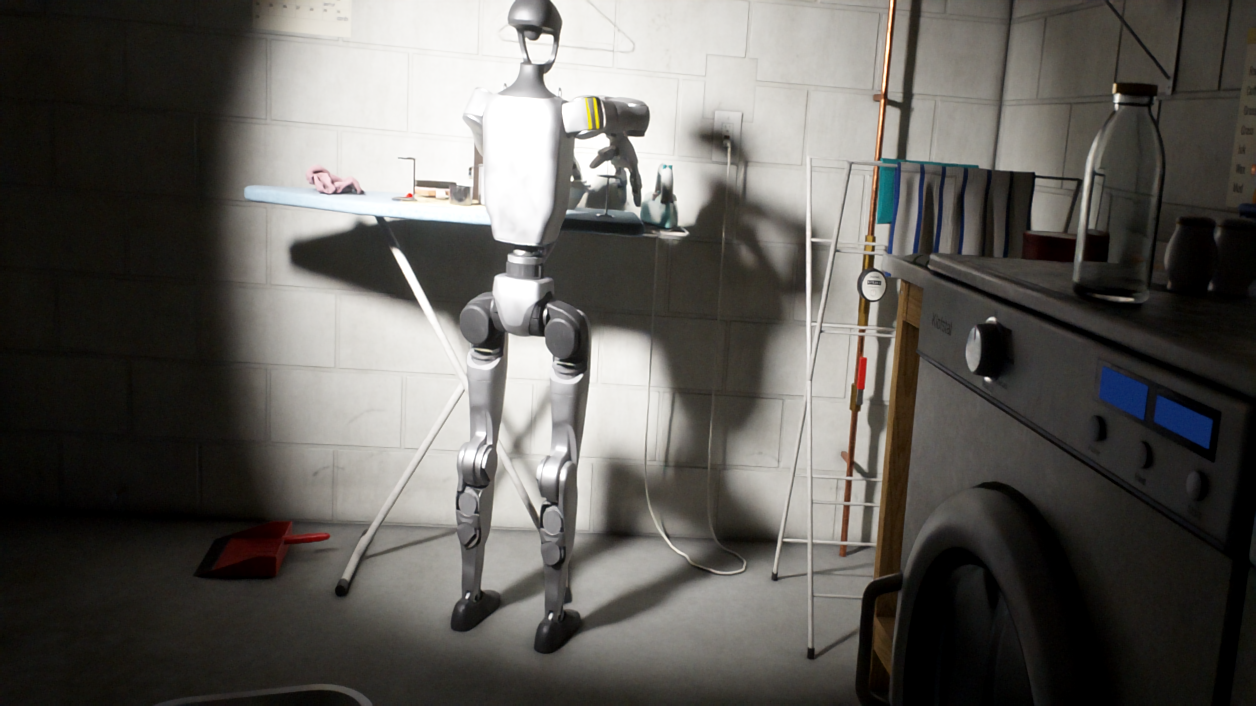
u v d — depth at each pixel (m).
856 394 3.125
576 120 2.319
